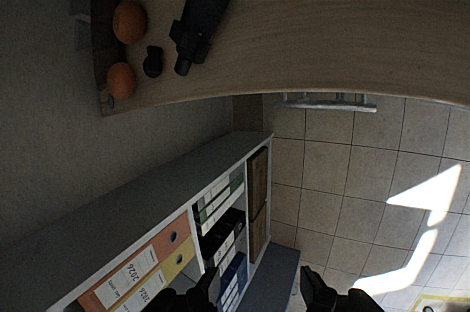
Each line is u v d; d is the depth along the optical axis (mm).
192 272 551
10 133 220
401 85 91
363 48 101
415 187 648
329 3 104
